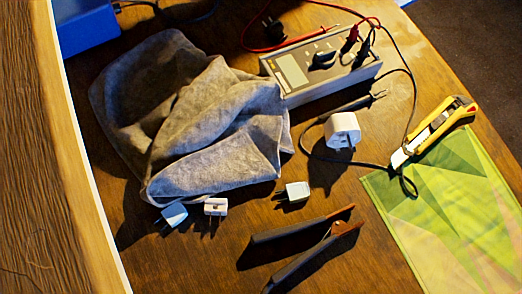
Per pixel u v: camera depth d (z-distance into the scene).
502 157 0.604
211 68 0.591
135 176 0.579
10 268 0.073
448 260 0.534
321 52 0.610
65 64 0.663
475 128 0.625
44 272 0.074
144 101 0.626
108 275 0.080
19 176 0.082
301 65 0.621
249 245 0.541
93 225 0.086
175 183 0.531
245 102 0.560
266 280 0.522
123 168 0.583
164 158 0.542
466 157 0.601
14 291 0.071
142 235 0.543
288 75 0.612
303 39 0.682
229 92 0.564
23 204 0.079
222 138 0.579
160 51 0.659
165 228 0.545
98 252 0.080
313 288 0.518
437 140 0.613
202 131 0.544
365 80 0.657
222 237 0.545
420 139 0.602
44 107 0.089
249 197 0.569
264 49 0.673
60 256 0.075
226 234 0.547
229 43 0.683
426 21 1.929
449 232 0.551
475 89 1.761
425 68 0.672
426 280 0.522
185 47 0.656
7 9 0.104
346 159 0.597
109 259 0.087
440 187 0.580
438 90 0.654
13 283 0.072
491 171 0.592
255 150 0.576
